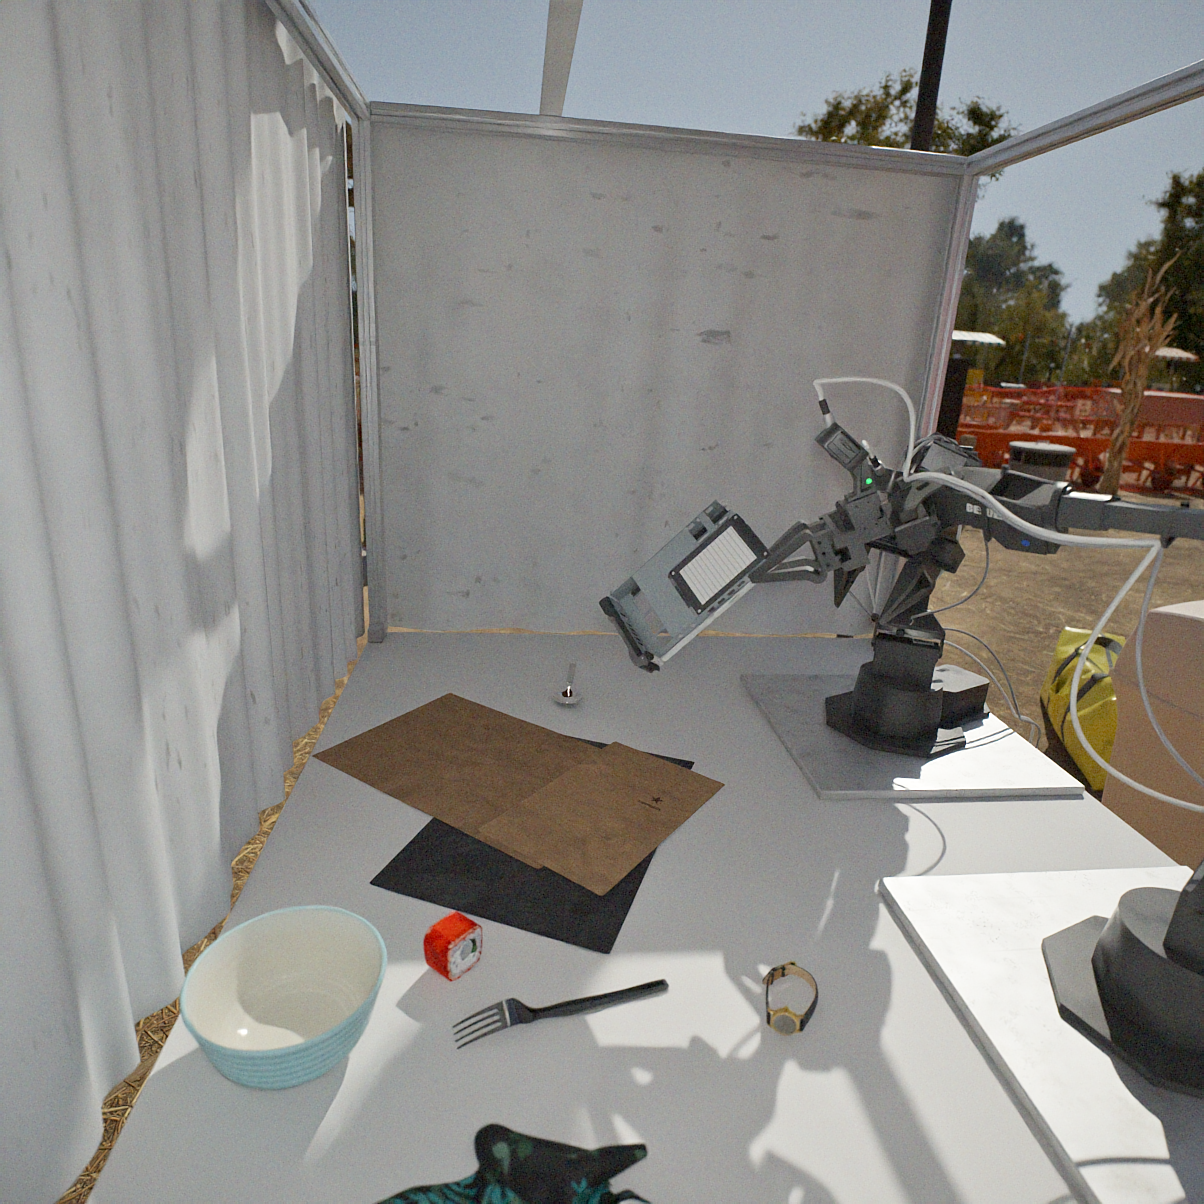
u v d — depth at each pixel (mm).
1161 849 1762
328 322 1170
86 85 500
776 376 1443
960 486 702
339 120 1197
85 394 500
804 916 785
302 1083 552
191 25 664
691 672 1383
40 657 463
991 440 9291
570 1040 627
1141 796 1797
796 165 1332
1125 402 8747
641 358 1393
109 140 525
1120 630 4048
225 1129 536
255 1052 514
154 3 583
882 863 876
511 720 1163
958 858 892
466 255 1316
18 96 431
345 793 954
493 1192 436
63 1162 484
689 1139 550
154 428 594
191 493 688
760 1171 530
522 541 1500
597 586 1535
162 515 612
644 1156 489
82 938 519
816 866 865
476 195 1289
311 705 1103
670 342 1403
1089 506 644
